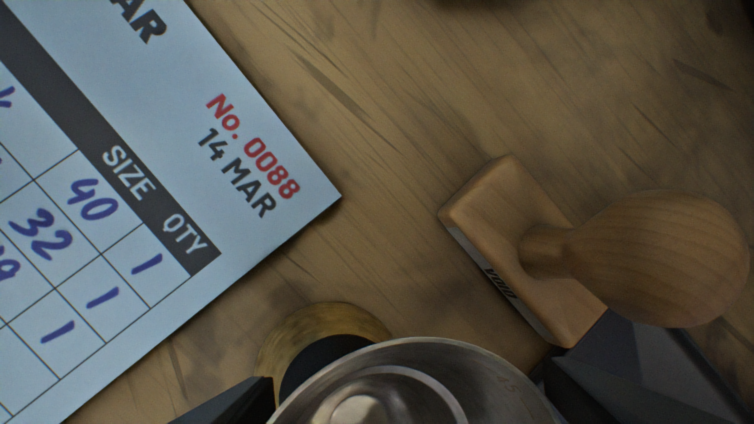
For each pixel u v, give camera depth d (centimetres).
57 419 12.9
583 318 15.4
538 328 15.8
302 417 8.9
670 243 9.5
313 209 14.6
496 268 14.9
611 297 10.5
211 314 14.4
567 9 17.6
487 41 16.8
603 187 17.7
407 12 16.2
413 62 16.2
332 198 14.7
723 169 18.9
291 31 15.3
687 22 18.8
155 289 13.5
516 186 15.0
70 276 13.0
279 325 14.7
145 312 13.4
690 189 18.6
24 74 13.0
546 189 17.1
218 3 14.8
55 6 13.2
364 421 11.2
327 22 15.5
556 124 17.3
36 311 12.8
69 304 13.0
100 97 13.4
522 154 17.0
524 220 15.0
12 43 12.9
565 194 17.3
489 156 16.7
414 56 16.2
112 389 13.7
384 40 15.9
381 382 10.1
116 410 13.8
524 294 15.0
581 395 7.5
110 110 13.4
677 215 9.6
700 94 18.8
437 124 16.3
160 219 13.6
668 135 18.4
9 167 12.8
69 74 13.2
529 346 16.8
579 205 17.4
